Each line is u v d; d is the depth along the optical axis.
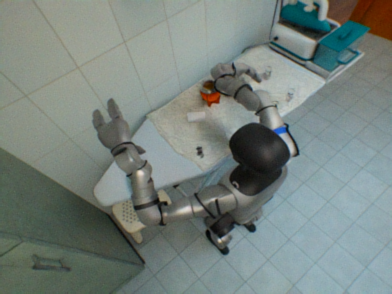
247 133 0.606
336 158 1.965
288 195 1.851
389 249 1.632
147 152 1.083
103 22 0.886
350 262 1.609
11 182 0.795
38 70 0.856
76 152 1.229
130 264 1.319
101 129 0.700
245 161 0.609
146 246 1.753
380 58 2.435
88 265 0.960
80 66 0.942
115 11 0.887
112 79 1.073
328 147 2.017
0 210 0.619
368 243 1.655
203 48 1.306
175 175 1.019
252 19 1.404
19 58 0.797
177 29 1.115
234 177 0.747
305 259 1.636
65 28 0.821
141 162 0.678
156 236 1.780
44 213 0.833
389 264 1.594
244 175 0.730
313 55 1.251
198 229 1.781
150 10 0.970
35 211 0.784
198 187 1.785
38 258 0.697
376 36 2.581
